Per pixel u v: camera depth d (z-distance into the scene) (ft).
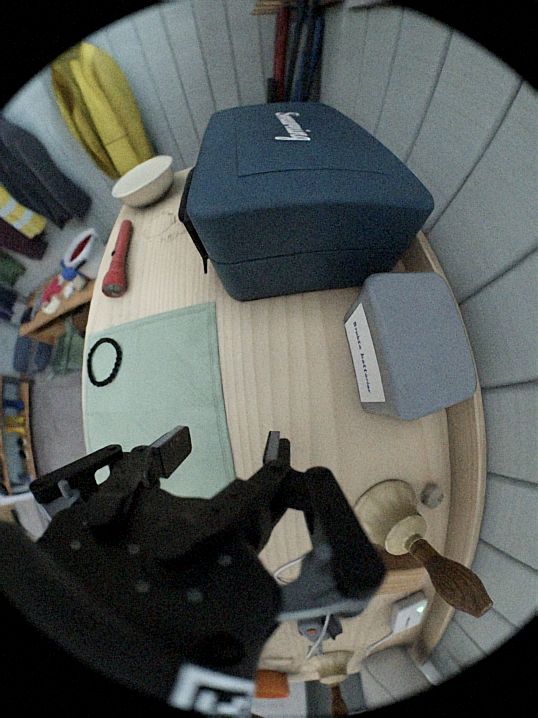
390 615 0.367
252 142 0.419
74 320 3.254
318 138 0.419
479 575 0.229
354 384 0.658
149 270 0.806
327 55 0.402
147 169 0.866
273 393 0.662
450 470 0.557
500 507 0.296
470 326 0.504
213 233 0.400
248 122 0.481
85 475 0.196
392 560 0.425
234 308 0.737
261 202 0.347
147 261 0.820
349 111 0.657
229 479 0.596
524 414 0.291
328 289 0.741
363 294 0.482
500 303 0.363
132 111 0.851
